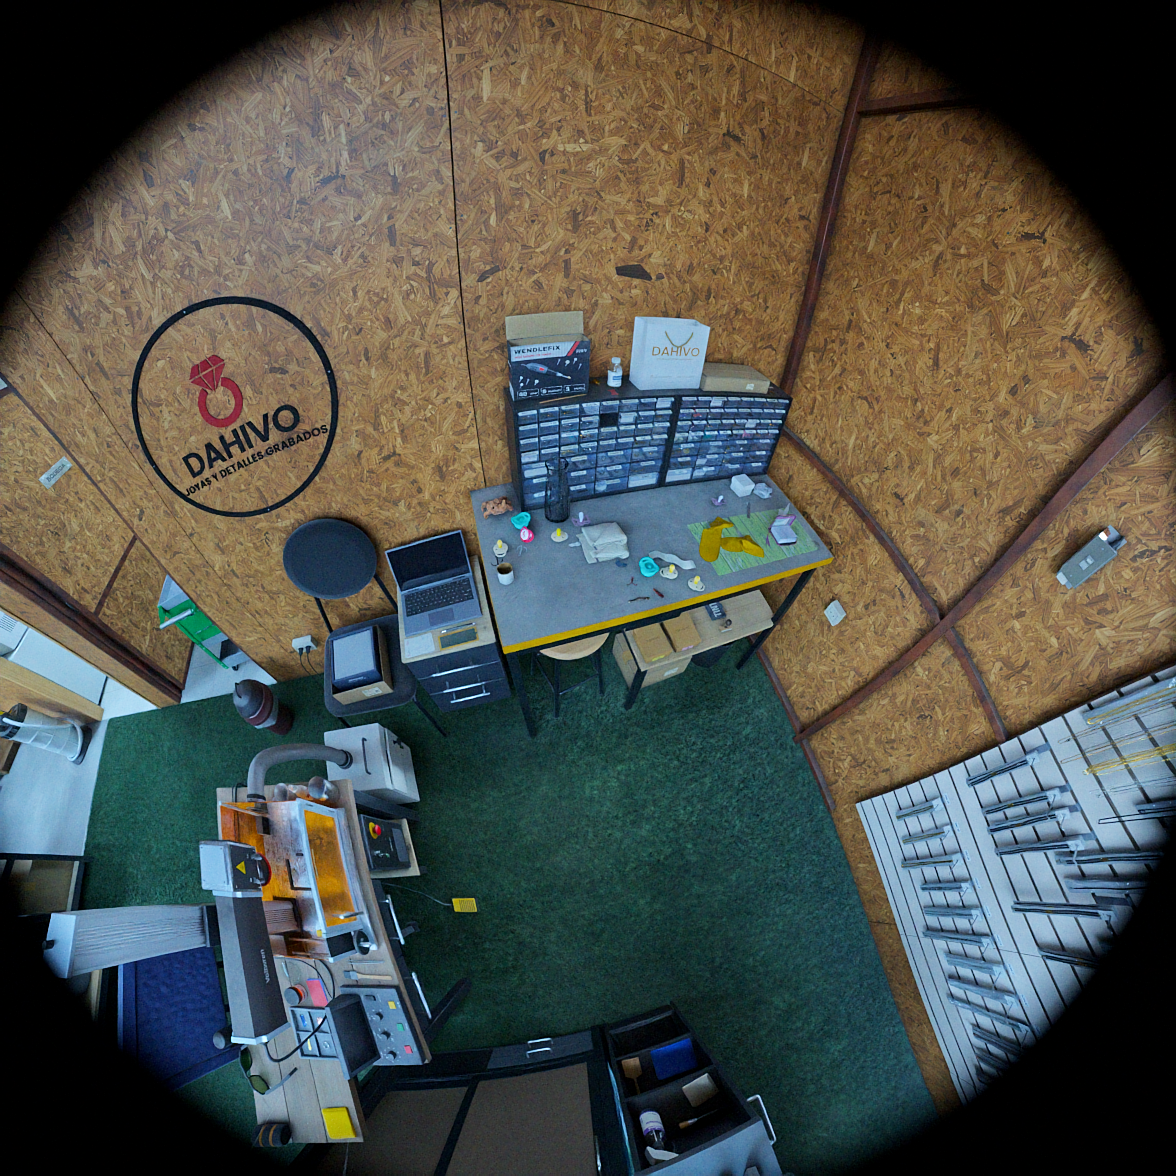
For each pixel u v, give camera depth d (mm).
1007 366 416
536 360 920
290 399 820
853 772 1337
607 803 1600
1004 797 542
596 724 1828
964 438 629
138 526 783
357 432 1008
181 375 562
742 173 568
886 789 1121
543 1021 935
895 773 1078
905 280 572
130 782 1215
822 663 1523
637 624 1160
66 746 1068
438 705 1684
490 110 371
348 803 922
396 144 381
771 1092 601
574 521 1260
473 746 1743
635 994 1027
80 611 887
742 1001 944
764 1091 609
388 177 444
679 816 1559
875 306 724
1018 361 384
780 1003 900
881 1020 703
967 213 308
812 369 1129
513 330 891
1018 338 359
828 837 1413
